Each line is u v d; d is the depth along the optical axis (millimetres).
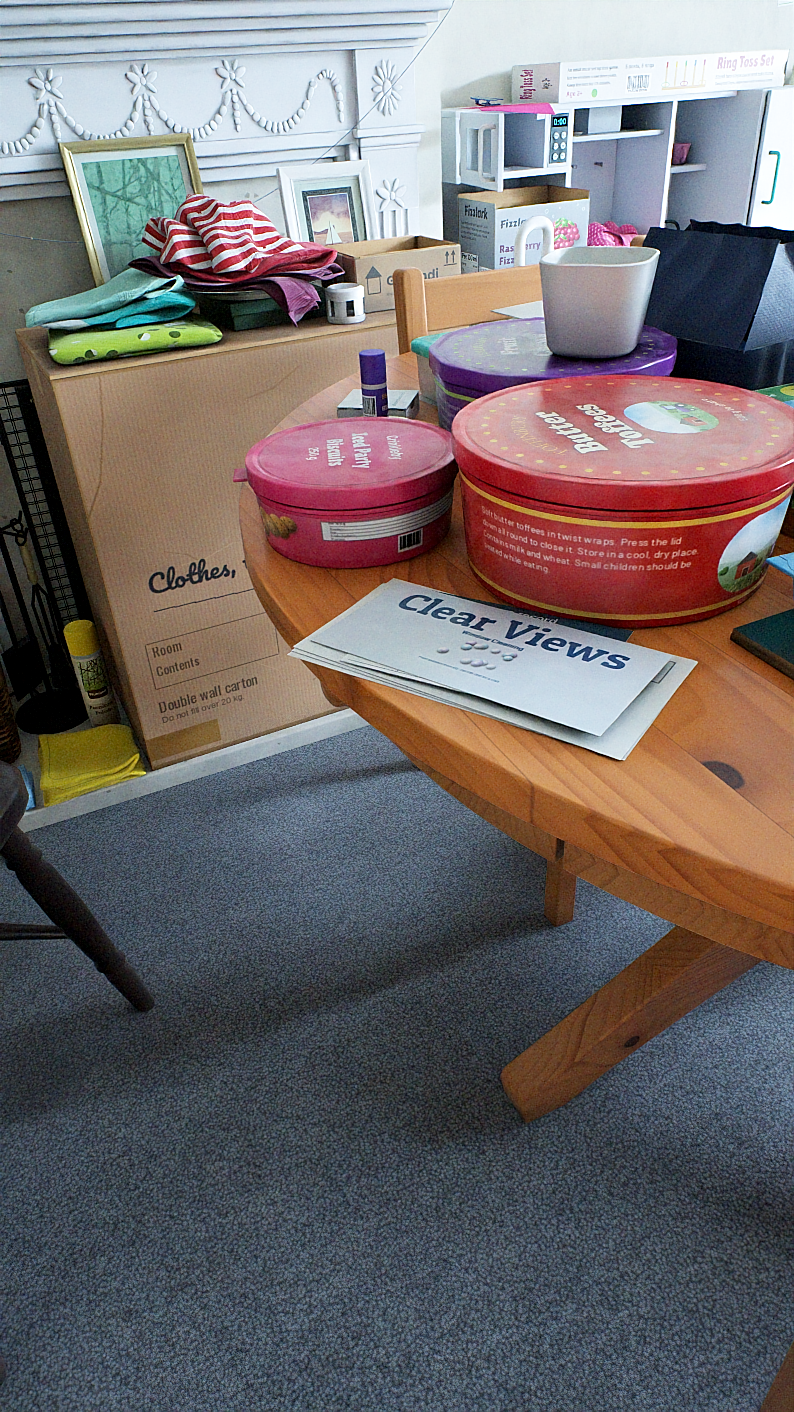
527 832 570
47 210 1547
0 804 949
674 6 2133
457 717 501
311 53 1557
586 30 2076
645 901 525
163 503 1411
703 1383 880
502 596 603
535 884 1430
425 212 1835
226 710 1656
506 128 2051
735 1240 985
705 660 536
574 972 1287
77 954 1359
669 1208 1016
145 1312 956
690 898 503
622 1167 1056
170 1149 1101
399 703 515
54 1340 938
